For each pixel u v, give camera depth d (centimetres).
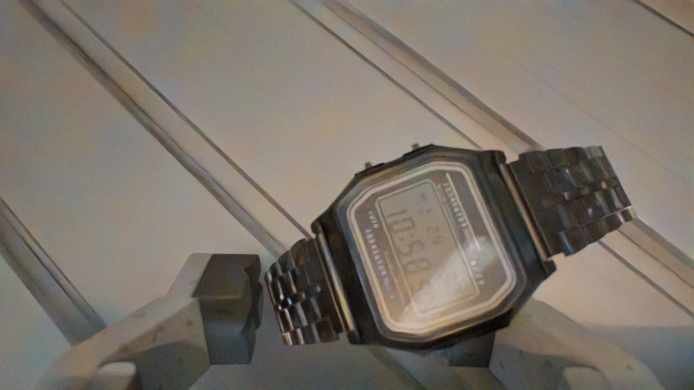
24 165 13.9
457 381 11.9
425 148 8.0
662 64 11.5
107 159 13.5
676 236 10.7
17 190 13.8
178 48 13.8
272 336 11.7
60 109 14.1
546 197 8.0
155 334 7.8
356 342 7.6
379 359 11.2
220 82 13.4
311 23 13.3
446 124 12.1
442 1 12.8
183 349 8.5
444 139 12.0
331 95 12.7
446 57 12.4
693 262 10.6
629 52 11.7
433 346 7.3
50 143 13.9
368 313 7.5
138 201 13.1
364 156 12.3
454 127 12.1
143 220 12.9
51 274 14.4
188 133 14.6
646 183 11.0
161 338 7.9
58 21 16.3
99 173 13.4
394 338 7.2
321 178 12.3
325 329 8.2
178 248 12.6
